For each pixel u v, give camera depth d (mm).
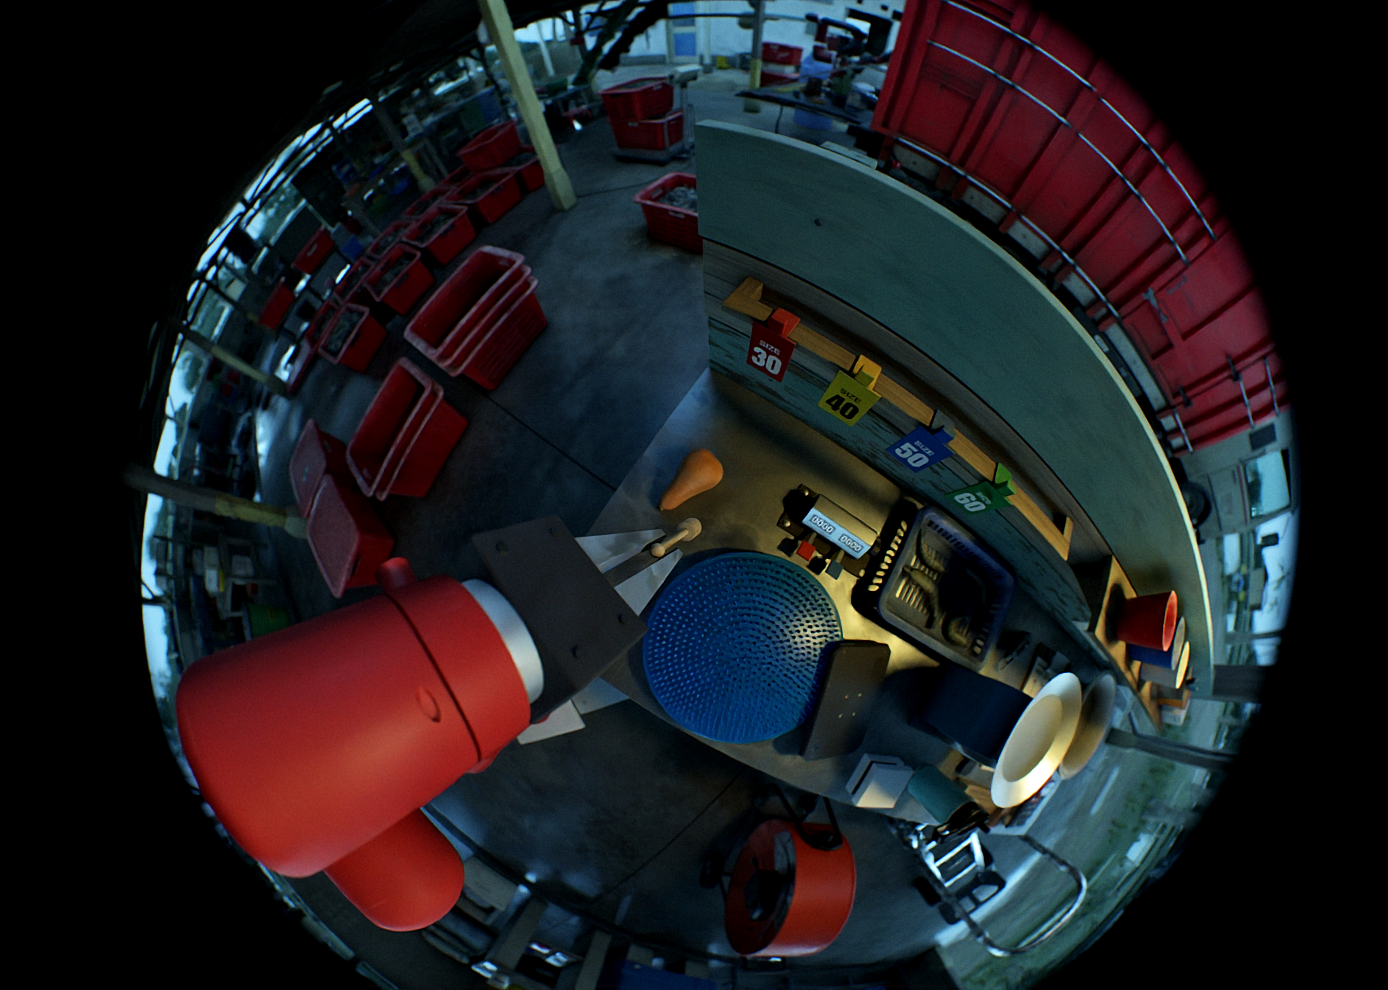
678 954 806
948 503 499
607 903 952
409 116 1053
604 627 143
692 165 1933
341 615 62
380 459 1285
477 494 1424
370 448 1197
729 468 583
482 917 643
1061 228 792
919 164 1139
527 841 1052
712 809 1134
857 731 470
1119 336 923
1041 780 228
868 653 481
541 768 1168
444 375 1566
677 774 1177
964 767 434
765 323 332
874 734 486
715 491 576
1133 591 231
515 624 113
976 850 736
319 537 1047
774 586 503
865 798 402
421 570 1353
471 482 1436
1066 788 915
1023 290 157
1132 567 219
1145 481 149
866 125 1086
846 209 206
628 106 1371
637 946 816
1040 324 166
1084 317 1087
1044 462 274
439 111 1839
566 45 2601
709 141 197
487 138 1543
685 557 556
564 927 849
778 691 463
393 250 1514
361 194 1362
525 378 1536
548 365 1546
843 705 463
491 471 1445
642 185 1872
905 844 814
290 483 1476
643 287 1632
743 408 604
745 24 1879
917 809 437
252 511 718
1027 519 291
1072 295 1137
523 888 939
